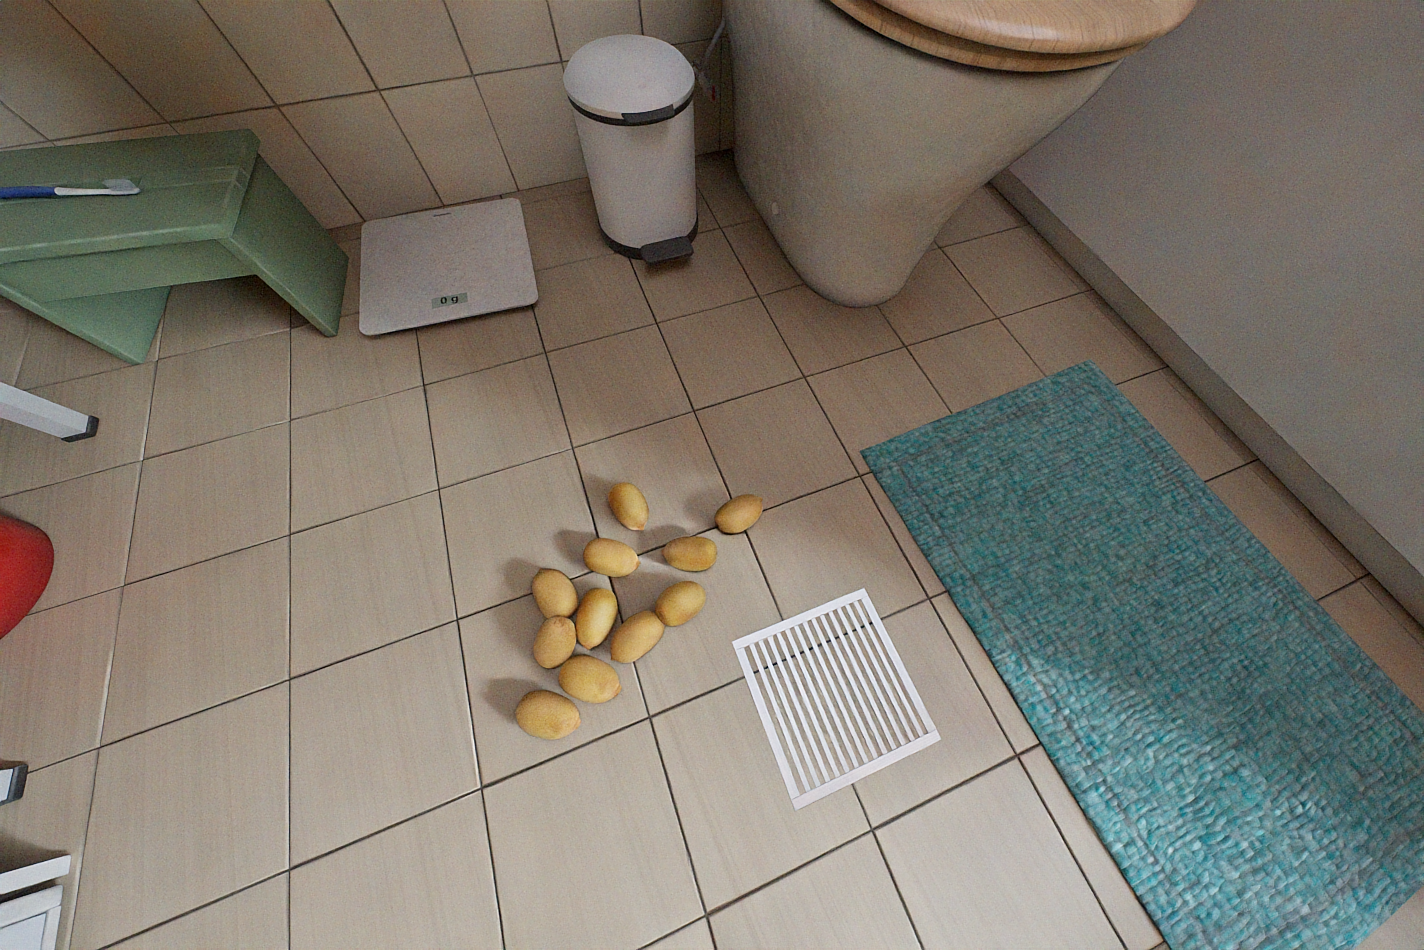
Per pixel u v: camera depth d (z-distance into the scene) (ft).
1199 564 2.138
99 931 1.507
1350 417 1.997
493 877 1.603
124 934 1.506
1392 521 1.981
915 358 2.627
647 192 2.495
